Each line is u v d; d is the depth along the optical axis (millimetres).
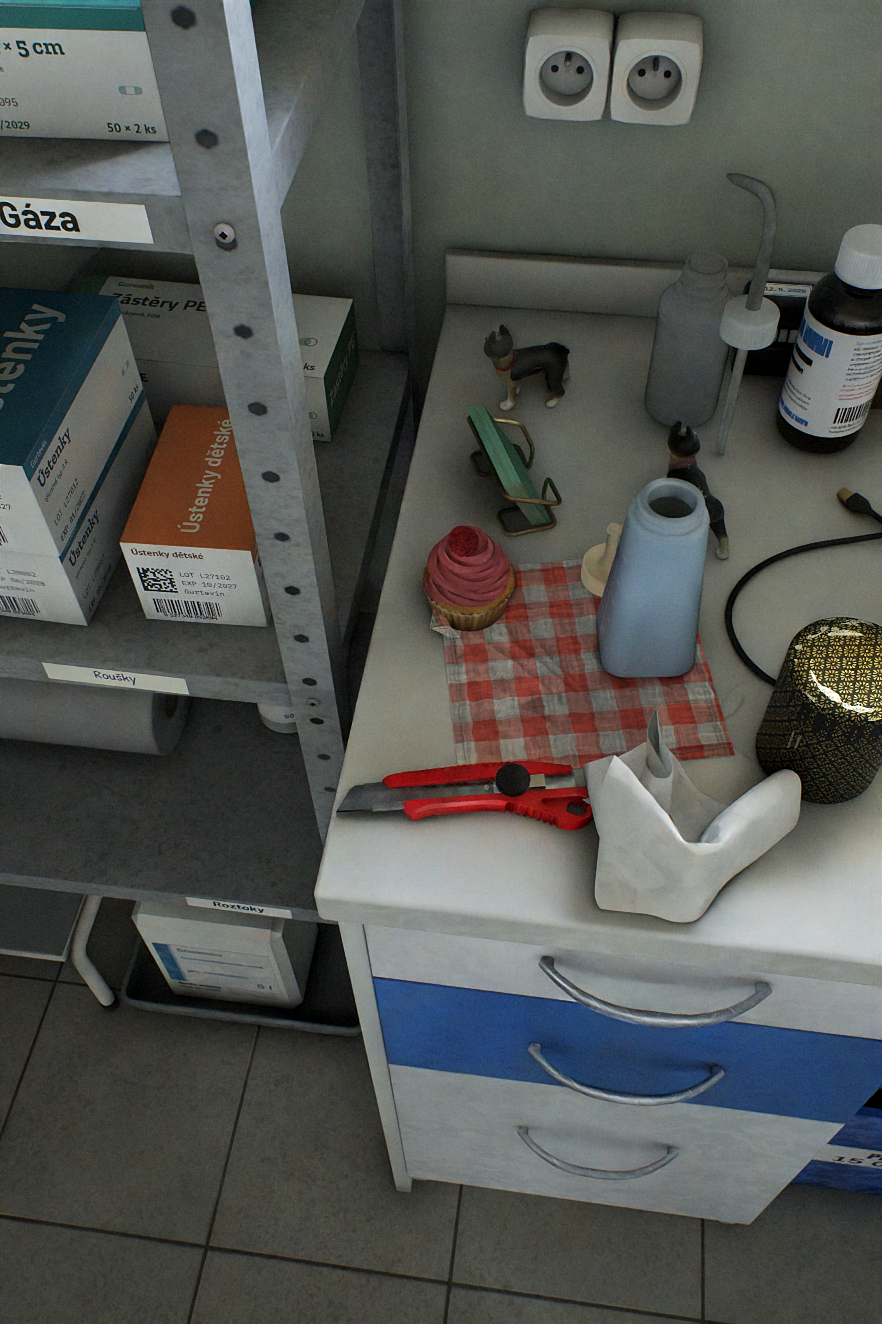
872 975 656
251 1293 1338
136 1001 1512
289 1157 1430
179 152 497
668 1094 872
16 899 1448
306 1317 1322
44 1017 1546
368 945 788
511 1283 1340
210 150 494
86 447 805
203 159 498
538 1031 878
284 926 1375
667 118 846
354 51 878
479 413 859
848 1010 765
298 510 668
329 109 917
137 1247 1370
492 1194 1400
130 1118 1463
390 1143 1225
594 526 856
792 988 749
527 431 887
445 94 895
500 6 837
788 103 865
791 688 654
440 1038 921
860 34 819
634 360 978
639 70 835
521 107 895
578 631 792
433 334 1078
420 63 878
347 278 1042
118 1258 1363
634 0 822
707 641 786
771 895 668
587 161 923
